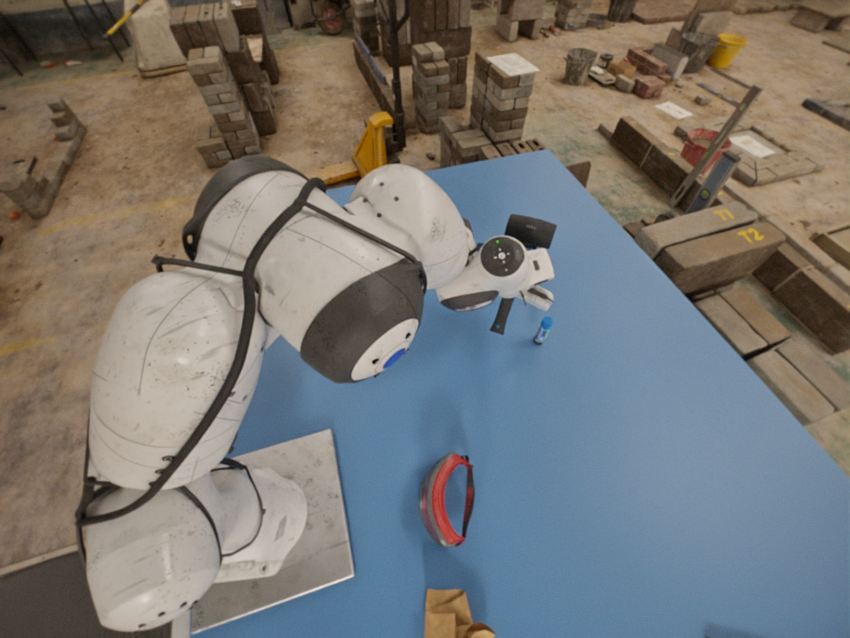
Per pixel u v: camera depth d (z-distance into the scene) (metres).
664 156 2.557
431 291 0.992
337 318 0.229
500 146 2.231
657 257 1.129
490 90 2.195
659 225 1.156
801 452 0.733
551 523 0.664
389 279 0.248
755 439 0.750
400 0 3.534
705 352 0.874
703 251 1.086
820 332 1.866
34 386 1.762
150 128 3.262
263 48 3.481
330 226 0.254
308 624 0.581
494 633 0.556
